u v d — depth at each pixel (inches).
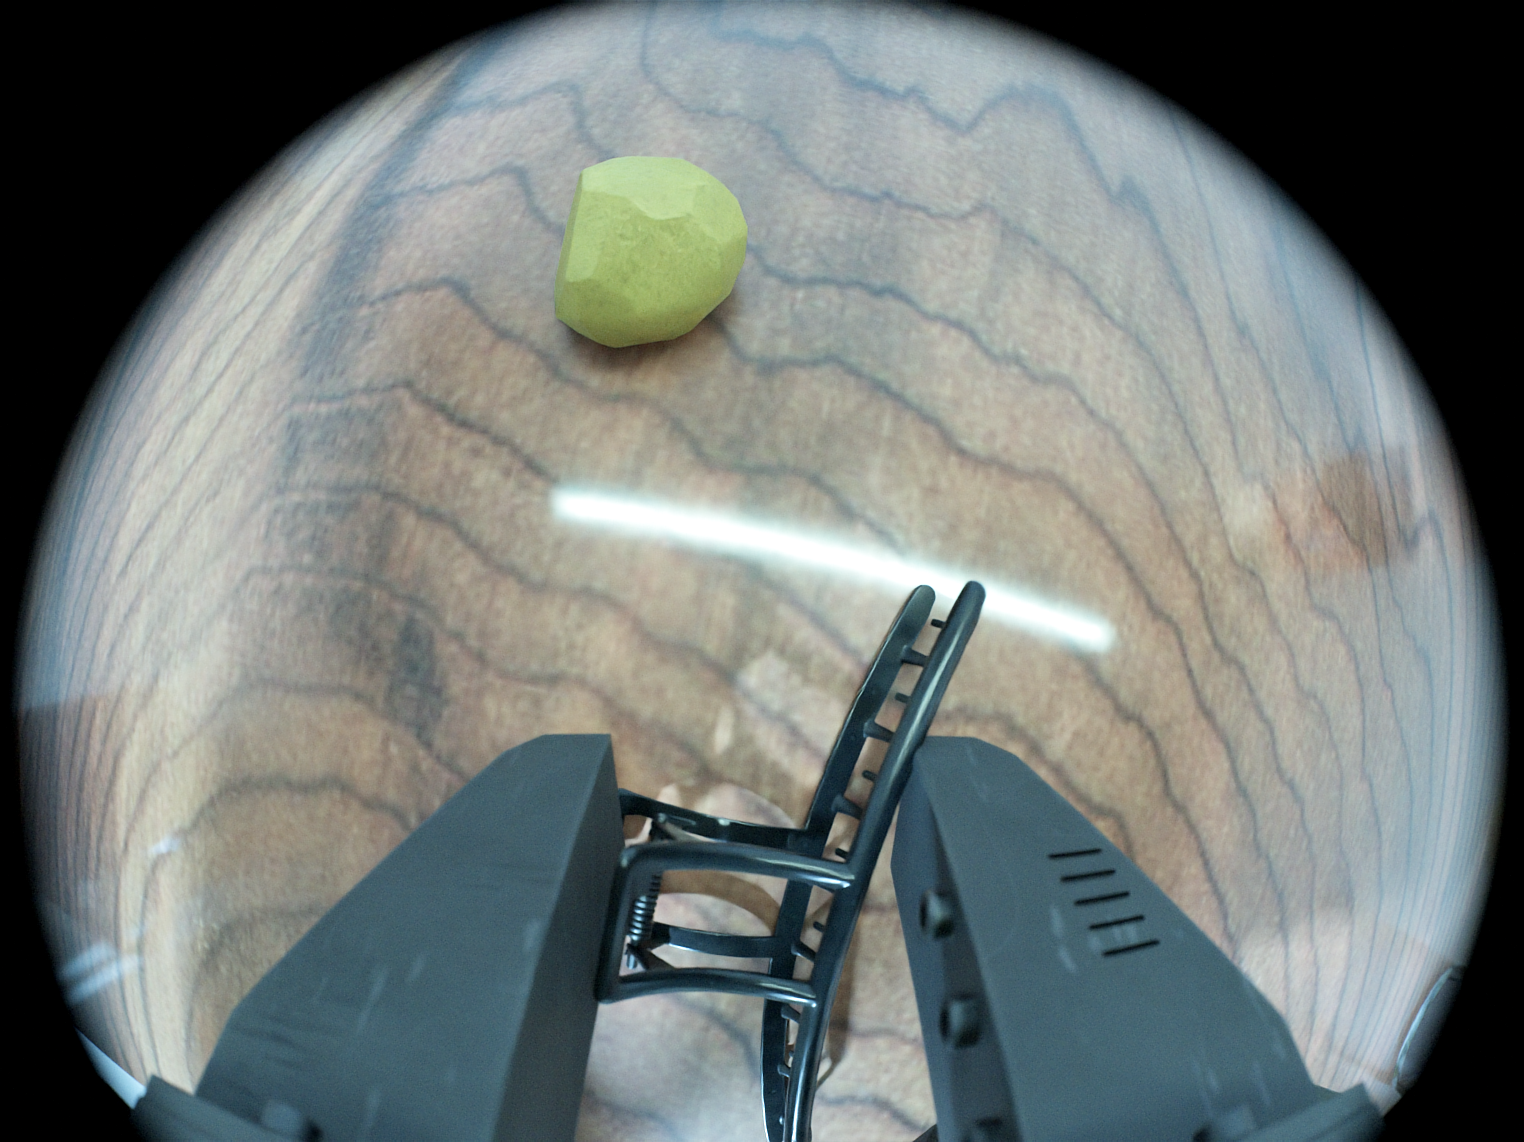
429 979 2.31
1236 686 4.67
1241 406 4.47
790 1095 3.92
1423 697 4.88
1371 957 5.14
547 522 4.29
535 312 4.13
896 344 4.30
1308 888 4.93
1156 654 4.60
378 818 4.39
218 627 4.17
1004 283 4.28
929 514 4.42
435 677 4.33
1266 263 4.34
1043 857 2.98
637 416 4.26
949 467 4.40
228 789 4.29
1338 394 4.51
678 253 3.27
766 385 4.28
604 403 4.23
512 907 2.69
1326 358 4.47
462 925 2.58
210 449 4.01
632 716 4.43
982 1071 2.25
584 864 3.26
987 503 4.43
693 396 4.26
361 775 4.36
